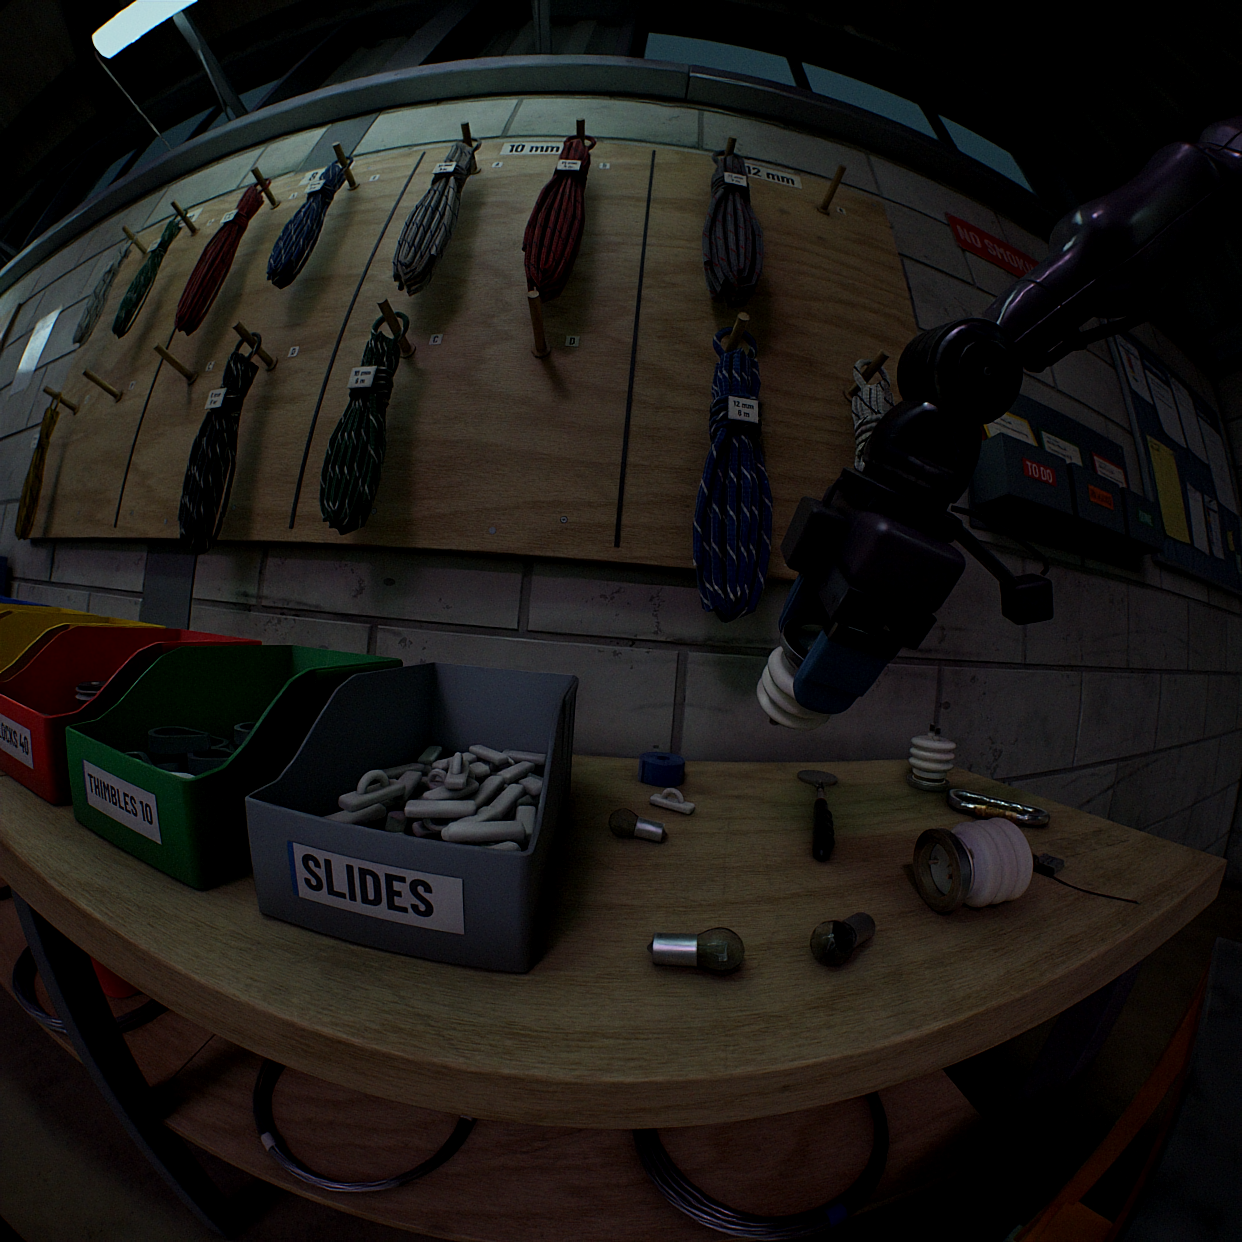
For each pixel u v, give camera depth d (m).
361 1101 0.259
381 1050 0.095
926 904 0.198
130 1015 0.200
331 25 0.645
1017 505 0.554
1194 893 0.124
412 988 0.128
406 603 0.532
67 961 0.119
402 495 0.517
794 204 0.592
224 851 0.157
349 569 0.529
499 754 0.338
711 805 0.374
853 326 0.579
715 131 0.622
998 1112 0.334
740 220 0.485
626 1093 0.100
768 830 0.320
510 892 0.150
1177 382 0.701
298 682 0.231
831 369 0.570
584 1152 0.256
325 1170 0.163
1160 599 0.641
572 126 0.600
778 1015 0.130
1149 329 0.723
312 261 0.525
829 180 0.636
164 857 0.135
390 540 0.513
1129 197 0.070
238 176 0.546
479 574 0.541
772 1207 0.185
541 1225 0.167
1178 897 0.124
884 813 0.348
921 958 0.152
